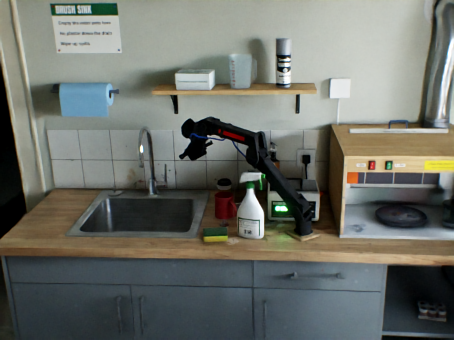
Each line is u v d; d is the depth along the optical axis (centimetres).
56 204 243.9
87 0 231.3
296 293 206.2
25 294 217.1
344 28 226.1
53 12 234.2
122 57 238.5
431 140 210.0
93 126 251.0
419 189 228.1
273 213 217.6
